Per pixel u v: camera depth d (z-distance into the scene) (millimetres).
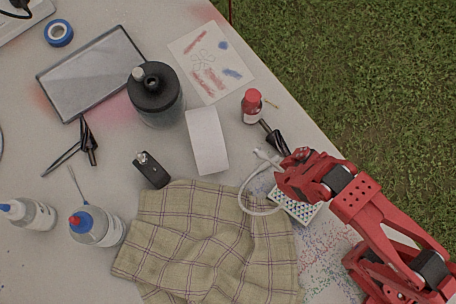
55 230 680
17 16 723
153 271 642
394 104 1545
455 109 1540
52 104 733
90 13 792
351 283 653
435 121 1508
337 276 656
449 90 1545
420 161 1486
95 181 702
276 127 725
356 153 1497
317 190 463
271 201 668
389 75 1565
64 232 679
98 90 745
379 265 505
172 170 706
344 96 1552
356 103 1549
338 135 1516
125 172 706
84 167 709
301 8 1653
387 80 1566
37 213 608
